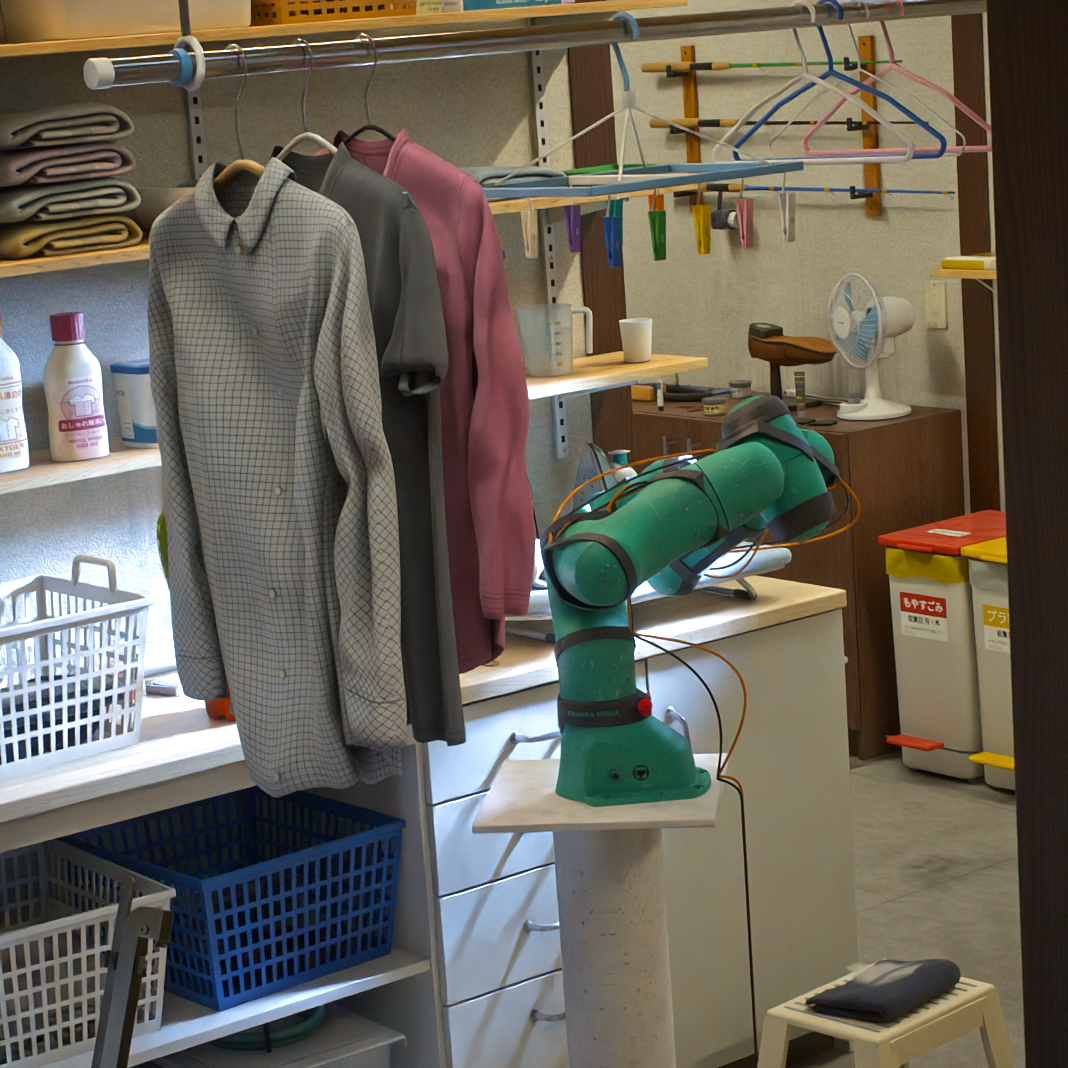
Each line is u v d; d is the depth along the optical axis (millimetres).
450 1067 4528
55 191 4315
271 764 3419
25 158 4280
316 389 3202
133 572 4720
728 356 7770
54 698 4127
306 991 4390
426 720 3341
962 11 4013
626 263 8046
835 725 4977
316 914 4416
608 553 3872
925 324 7161
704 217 3578
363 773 3389
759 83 7490
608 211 3498
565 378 4974
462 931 4506
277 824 4754
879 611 7007
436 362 3217
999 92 2208
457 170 3288
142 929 2884
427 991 4523
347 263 3158
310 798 4678
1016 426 2253
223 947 4504
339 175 3296
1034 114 2184
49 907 4548
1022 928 2343
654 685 4703
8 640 4042
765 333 7345
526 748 4548
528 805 3998
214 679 3525
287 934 4384
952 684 6716
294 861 4362
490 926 4541
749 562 4422
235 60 3276
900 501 7011
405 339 3219
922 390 7209
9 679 4058
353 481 3201
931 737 6805
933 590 6706
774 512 4066
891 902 5932
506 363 3291
